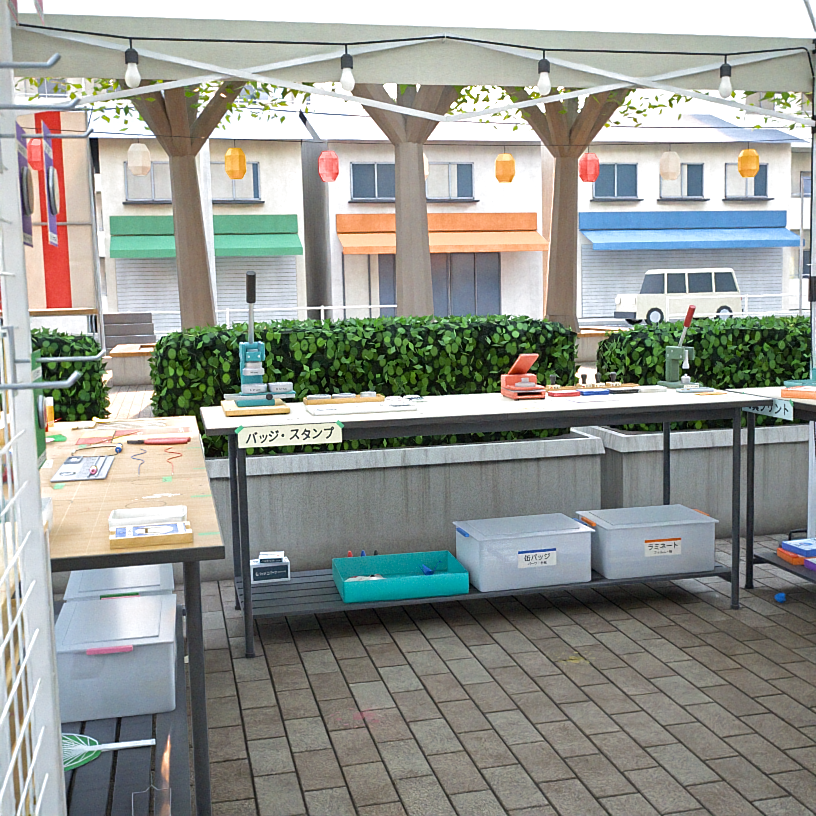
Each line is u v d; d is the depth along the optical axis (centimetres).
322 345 406.9
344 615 354.2
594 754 245.1
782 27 395.5
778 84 403.4
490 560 334.2
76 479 219.6
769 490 450.1
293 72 362.5
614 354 452.4
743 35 397.8
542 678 292.7
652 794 224.6
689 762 239.1
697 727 257.9
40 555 104.3
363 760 244.3
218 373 399.2
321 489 406.4
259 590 343.4
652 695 278.7
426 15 365.1
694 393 361.0
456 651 316.3
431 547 418.8
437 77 373.8
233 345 400.2
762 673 292.4
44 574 105.2
